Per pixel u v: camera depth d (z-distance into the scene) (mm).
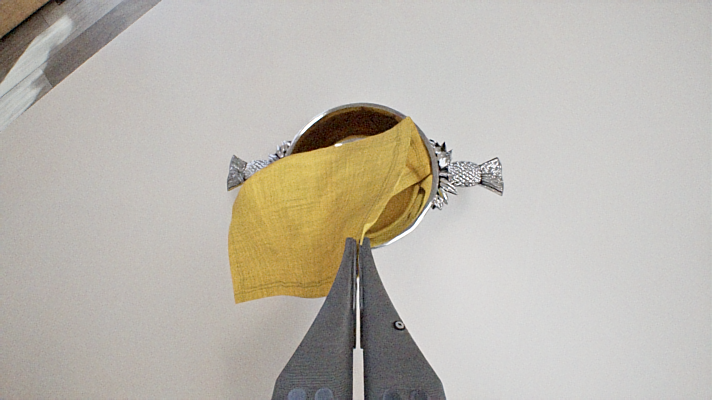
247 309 256
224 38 332
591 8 292
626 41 279
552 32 290
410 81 293
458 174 216
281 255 235
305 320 248
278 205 224
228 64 322
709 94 258
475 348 229
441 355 231
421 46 302
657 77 267
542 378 220
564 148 260
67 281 280
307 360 78
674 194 241
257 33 329
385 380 73
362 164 203
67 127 325
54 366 261
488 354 227
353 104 240
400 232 211
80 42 1391
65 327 269
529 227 247
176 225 282
